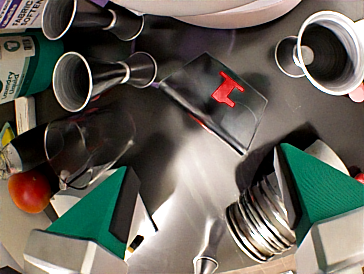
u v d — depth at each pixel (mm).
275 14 142
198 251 325
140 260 388
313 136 211
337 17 79
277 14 145
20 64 194
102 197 59
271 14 137
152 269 390
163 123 260
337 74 108
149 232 332
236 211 206
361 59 84
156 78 243
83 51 258
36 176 336
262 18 145
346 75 98
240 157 247
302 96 201
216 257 319
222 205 277
